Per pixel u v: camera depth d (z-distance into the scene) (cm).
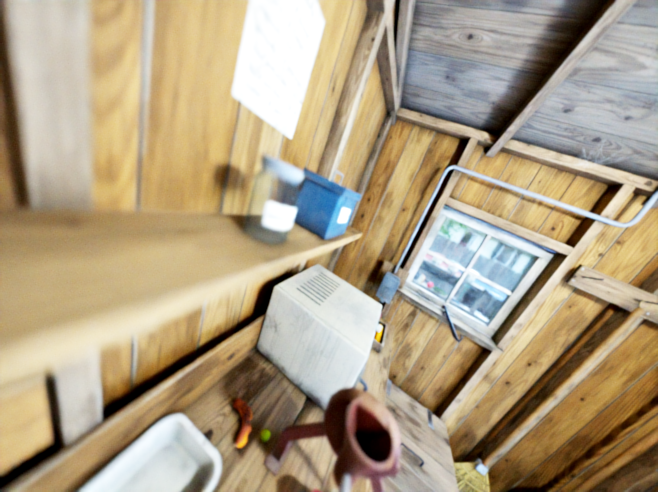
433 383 125.7
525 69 69.1
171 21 23.6
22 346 9.1
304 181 46.8
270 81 38.6
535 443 107.1
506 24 62.4
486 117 89.9
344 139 65.4
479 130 94.2
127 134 24.3
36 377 21.2
